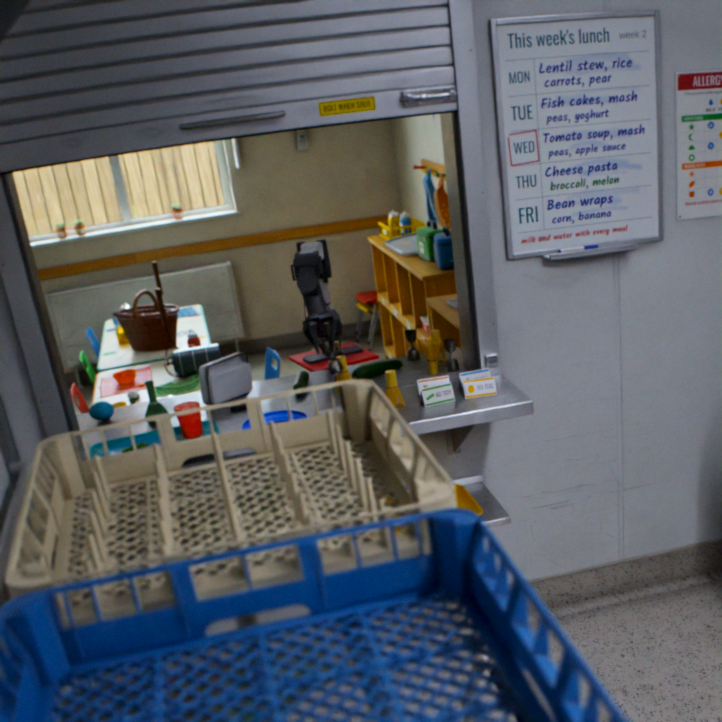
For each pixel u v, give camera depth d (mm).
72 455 1415
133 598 1063
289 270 6637
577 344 3070
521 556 3380
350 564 1112
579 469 3284
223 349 6755
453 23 2484
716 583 3618
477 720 897
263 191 6343
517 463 3208
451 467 3149
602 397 3182
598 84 2692
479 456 3158
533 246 2869
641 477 3367
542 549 3391
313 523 1153
